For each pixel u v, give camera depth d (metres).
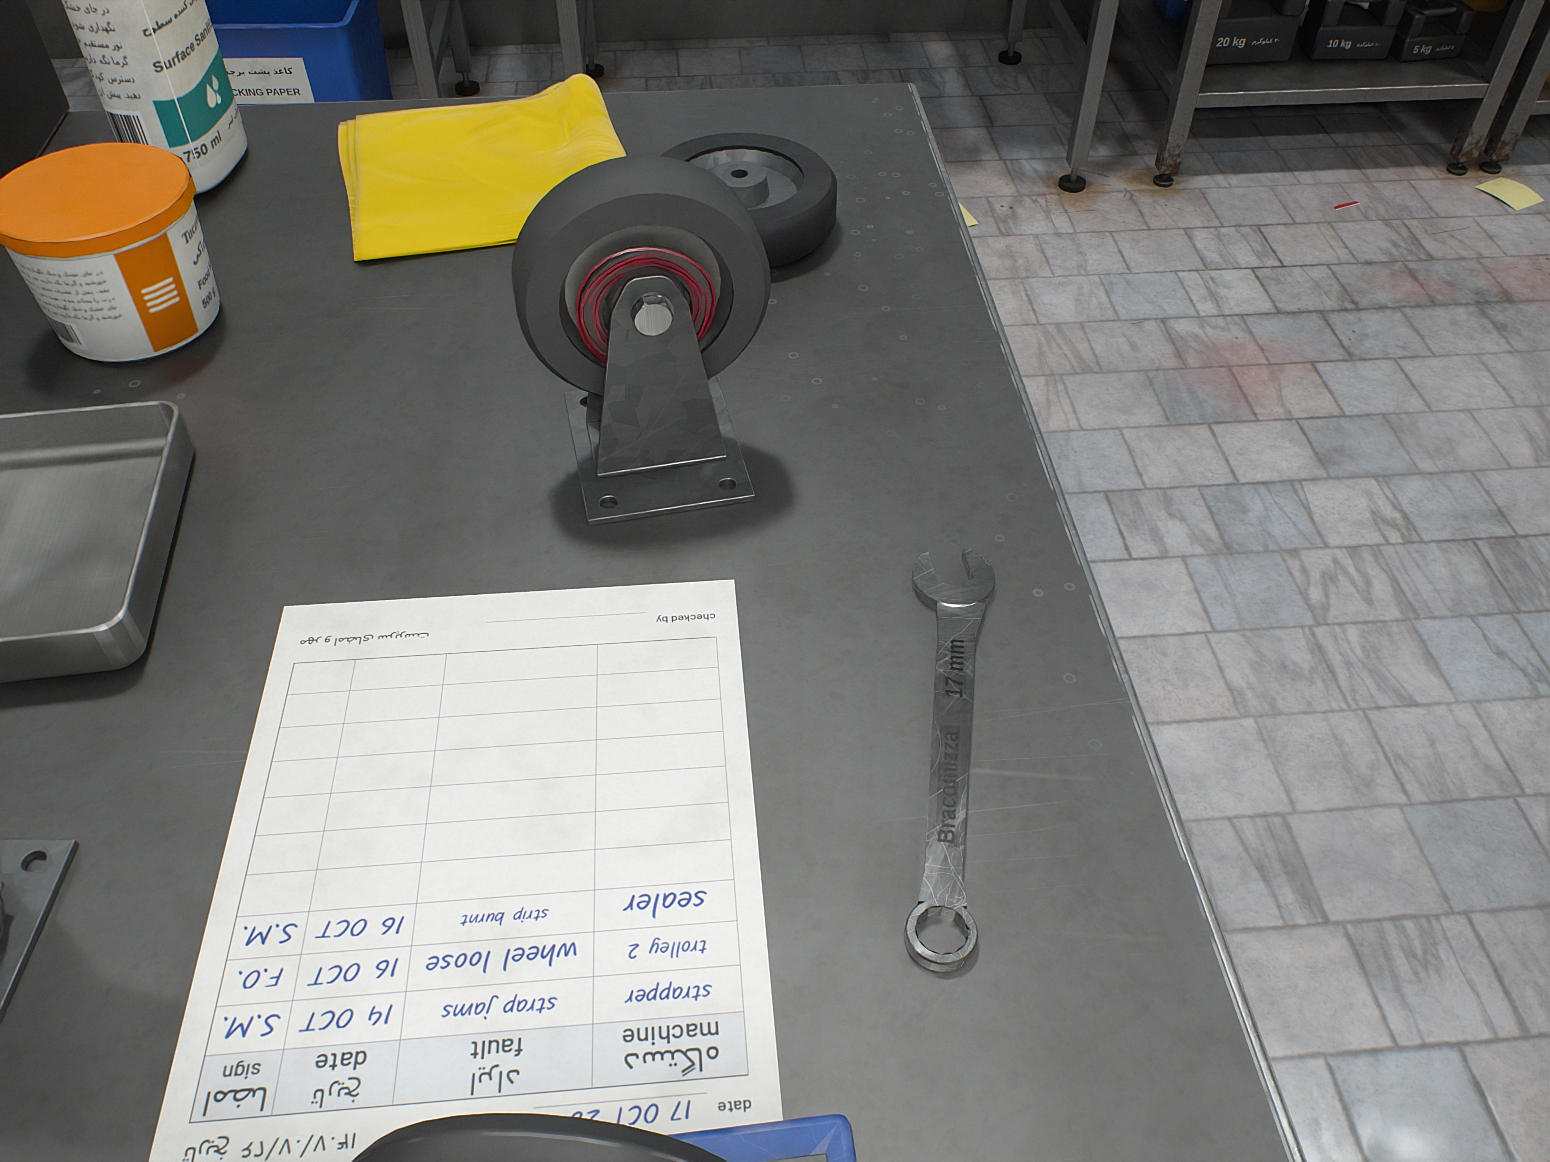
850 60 3.053
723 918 0.482
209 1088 0.436
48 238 0.654
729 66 3.025
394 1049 0.446
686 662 0.570
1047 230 2.524
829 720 0.549
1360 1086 1.342
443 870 0.496
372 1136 0.425
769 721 0.549
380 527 0.631
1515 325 2.309
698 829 0.509
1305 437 2.084
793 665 0.571
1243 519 1.947
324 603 0.595
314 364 0.723
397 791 0.521
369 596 0.598
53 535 0.621
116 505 0.636
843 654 0.575
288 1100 0.434
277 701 0.553
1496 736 1.663
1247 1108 0.435
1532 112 2.598
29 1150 0.423
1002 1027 0.454
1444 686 1.721
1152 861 0.502
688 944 0.475
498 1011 0.456
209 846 0.504
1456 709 1.694
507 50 3.077
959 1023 0.455
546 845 0.504
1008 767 0.533
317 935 0.476
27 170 0.703
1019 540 0.628
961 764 0.526
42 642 0.542
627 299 0.579
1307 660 1.751
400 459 0.666
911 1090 0.439
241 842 0.504
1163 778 0.530
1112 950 0.475
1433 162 2.726
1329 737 1.660
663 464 0.654
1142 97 2.929
